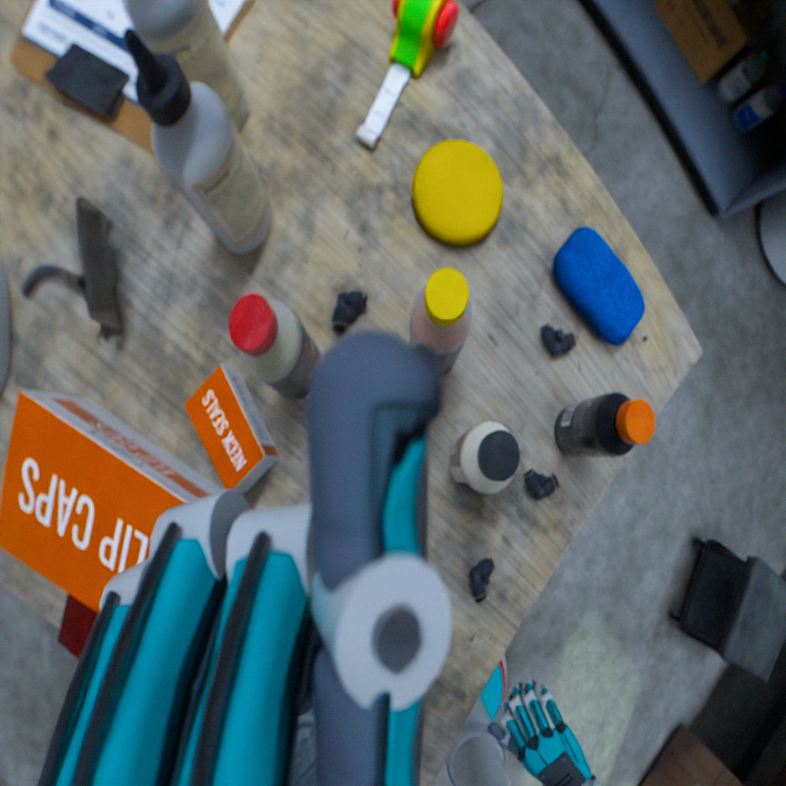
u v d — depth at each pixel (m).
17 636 0.541
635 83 0.710
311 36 0.125
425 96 0.201
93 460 0.156
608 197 0.318
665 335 0.423
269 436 0.295
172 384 0.219
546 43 0.578
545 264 0.336
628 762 1.980
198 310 0.204
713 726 2.162
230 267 0.203
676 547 1.603
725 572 1.653
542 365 0.389
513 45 0.558
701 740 2.162
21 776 0.649
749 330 1.295
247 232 0.182
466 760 0.922
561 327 0.376
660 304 0.401
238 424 0.245
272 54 0.119
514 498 0.444
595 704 1.752
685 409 1.357
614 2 0.494
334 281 0.260
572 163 0.286
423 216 0.255
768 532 1.784
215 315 0.216
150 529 0.206
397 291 0.292
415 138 0.221
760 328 1.307
